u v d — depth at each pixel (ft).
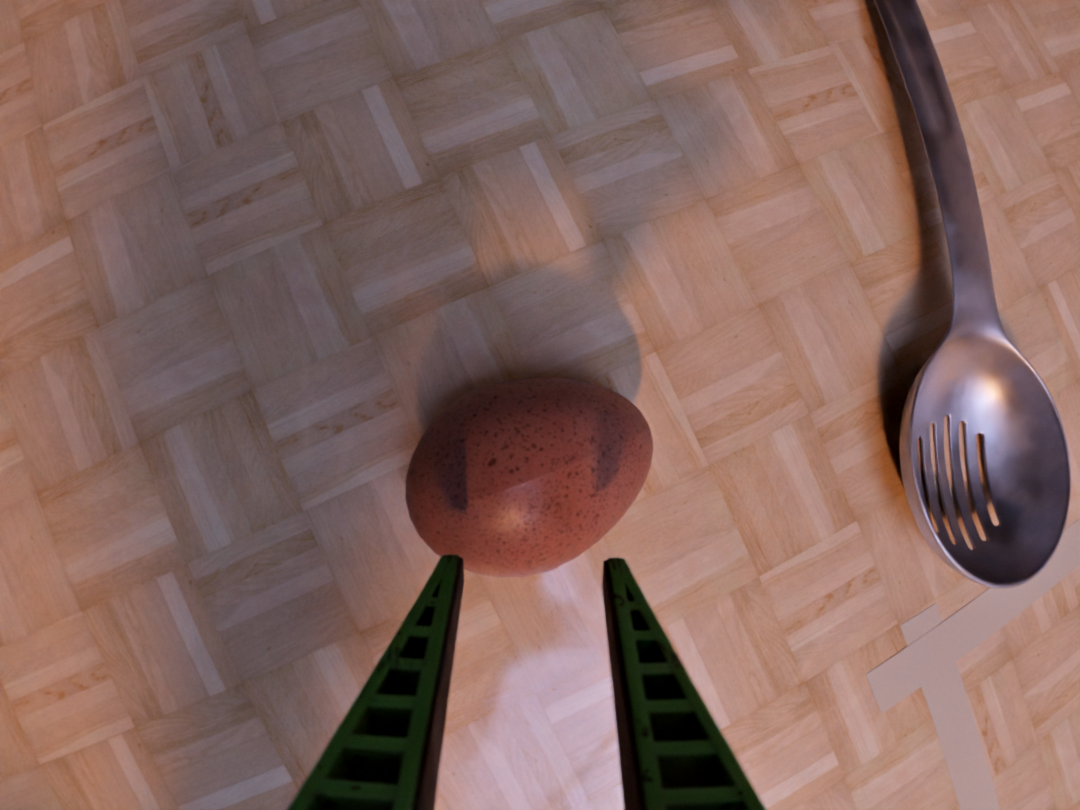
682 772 0.382
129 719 0.741
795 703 0.843
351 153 0.853
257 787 0.751
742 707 0.834
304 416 0.810
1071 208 0.991
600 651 0.821
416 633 0.477
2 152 0.794
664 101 0.914
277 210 0.833
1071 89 1.025
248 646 0.771
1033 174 0.987
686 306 0.883
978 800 0.858
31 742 0.718
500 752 0.793
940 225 0.948
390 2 0.883
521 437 0.648
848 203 0.931
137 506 0.773
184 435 0.789
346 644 0.786
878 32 0.977
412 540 0.809
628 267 0.880
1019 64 1.013
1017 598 0.898
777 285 0.903
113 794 0.725
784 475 0.874
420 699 0.414
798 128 0.936
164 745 0.743
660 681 0.446
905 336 0.919
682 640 0.834
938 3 1.004
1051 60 1.027
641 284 0.879
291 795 0.756
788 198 0.920
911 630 0.872
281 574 0.786
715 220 0.902
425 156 0.864
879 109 0.959
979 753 0.866
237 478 0.792
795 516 0.870
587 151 0.891
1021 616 0.897
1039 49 1.026
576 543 0.678
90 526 0.762
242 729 0.758
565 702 0.809
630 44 0.918
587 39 0.911
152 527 0.772
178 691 0.753
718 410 0.873
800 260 0.911
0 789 0.703
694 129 0.914
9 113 0.801
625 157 0.897
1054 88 1.019
